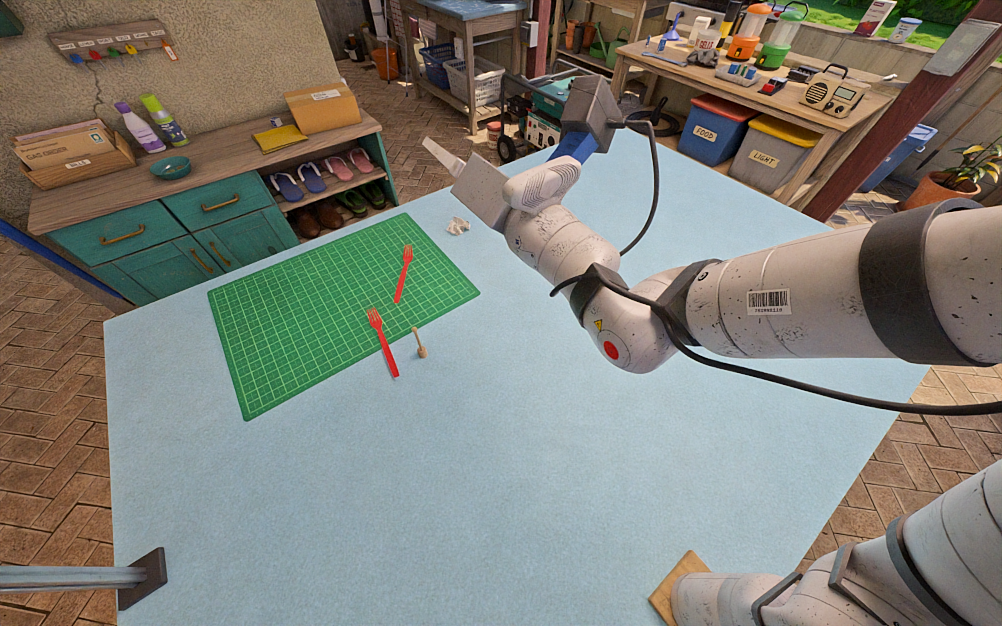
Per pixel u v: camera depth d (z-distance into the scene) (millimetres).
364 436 691
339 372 778
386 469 653
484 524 599
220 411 722
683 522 602
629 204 1165
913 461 1432
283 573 557
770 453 673
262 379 764
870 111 1351
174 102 1267
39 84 1067
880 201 2542
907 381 767
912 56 2370
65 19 1021
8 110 1063
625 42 3422
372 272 965
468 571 559
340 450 674
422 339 832
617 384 761
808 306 169
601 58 3804
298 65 1412
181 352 809
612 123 354
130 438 687
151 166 1151
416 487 635
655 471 652
